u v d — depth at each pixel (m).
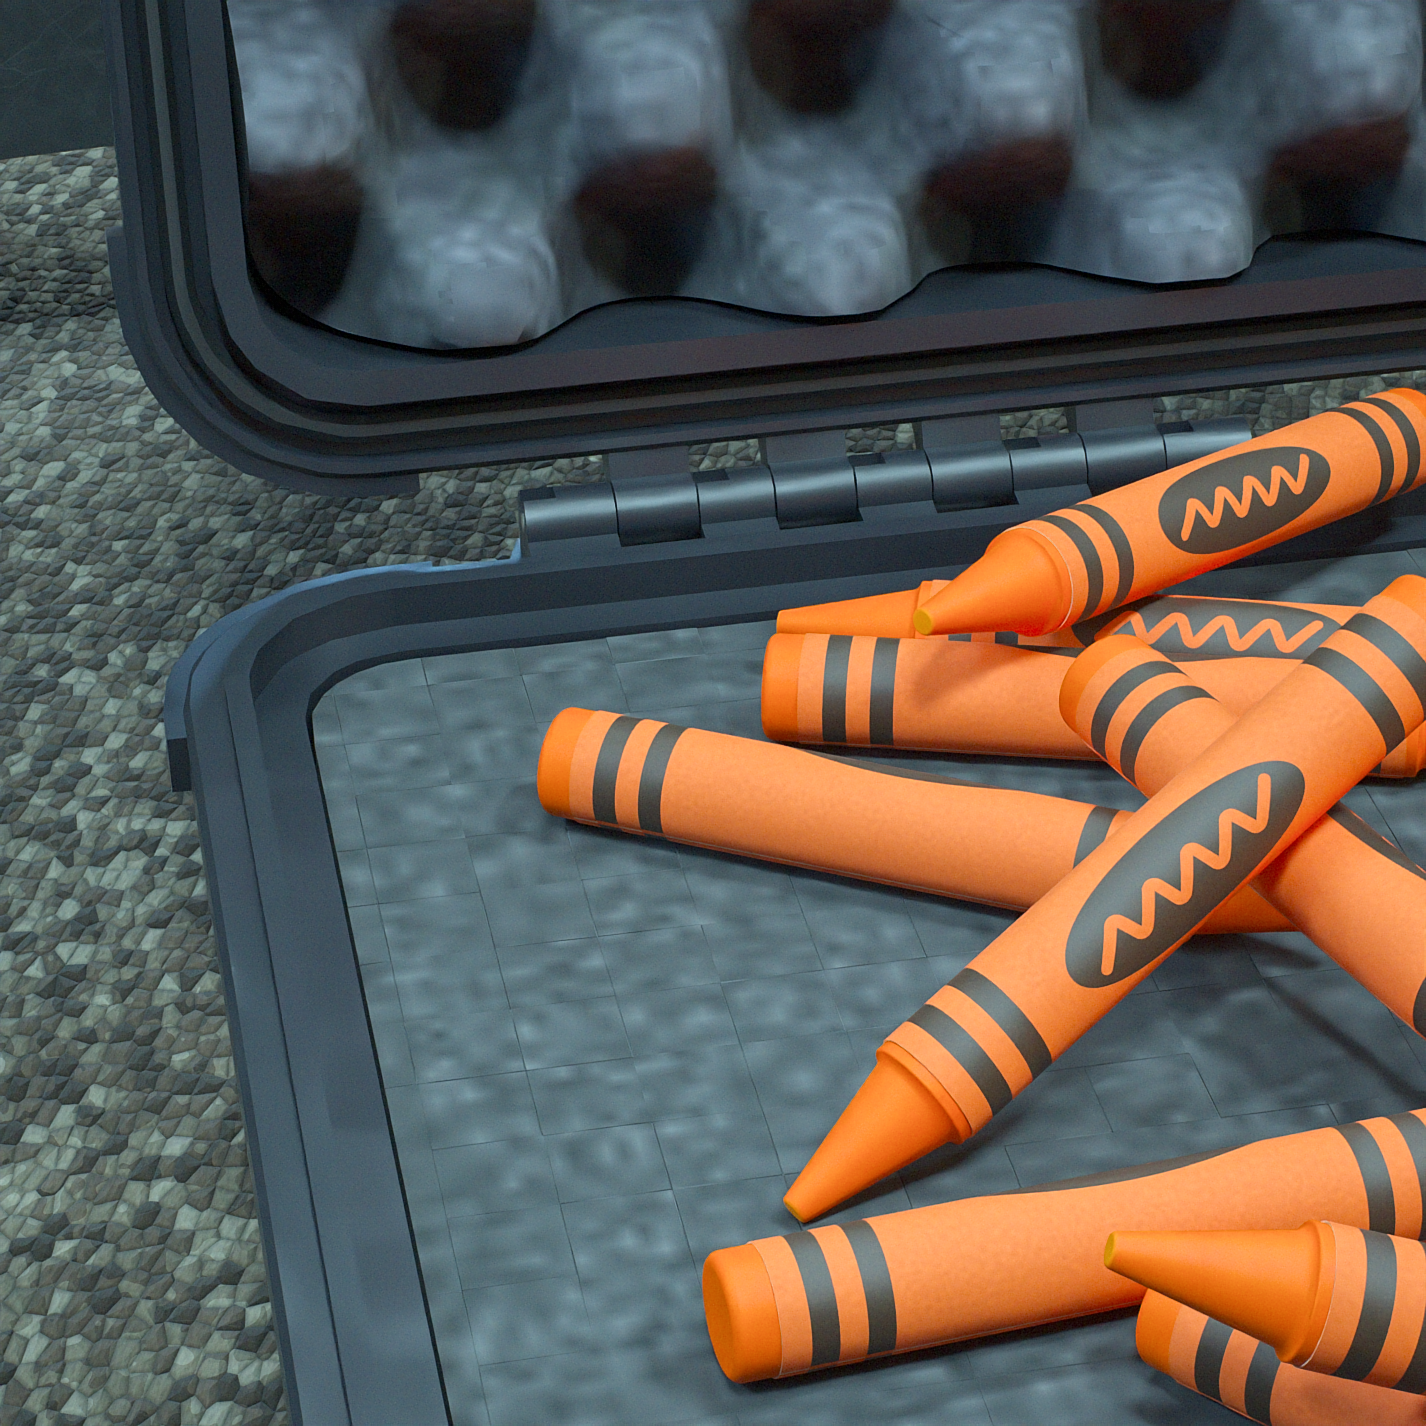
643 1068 0.476
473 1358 0.433
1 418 0.882
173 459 0.865
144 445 0.871
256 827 0.508
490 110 0.584
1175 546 0.532
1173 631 0.534
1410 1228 0.438
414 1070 0.477
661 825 0.510
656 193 0.580
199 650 0.550
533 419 0.575
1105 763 0.530
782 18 0.581
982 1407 0.425
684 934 0.499
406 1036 0.482
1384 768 0.520
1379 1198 0.436
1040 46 0.570
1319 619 0.533
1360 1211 0.436
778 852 0.505
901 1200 0.454
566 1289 0.442
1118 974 0.455
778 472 0.579
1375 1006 0.484
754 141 0.585
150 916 0.721
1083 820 0.493
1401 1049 0.477
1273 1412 0.414
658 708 0.543
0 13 0.843
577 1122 0.467
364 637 0.558
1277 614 0.534
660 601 0.565
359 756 0.535
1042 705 0.523
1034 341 0.588
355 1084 0.473
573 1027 0.483
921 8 0.576
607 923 0.501
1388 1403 0.406
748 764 0.506
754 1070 0.475
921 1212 0.430
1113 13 0.589
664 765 0.508
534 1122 0.468
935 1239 0.427
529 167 0.577
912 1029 0.452
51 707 0.781
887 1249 0.425
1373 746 0.464
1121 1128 0.465
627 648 0.557
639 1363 0.432
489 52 0.580
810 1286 0.422
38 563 0.828
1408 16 0.583
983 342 0.579
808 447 0.582
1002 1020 0.450
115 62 0.550
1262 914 0.487
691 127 0.562
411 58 0.577
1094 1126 0.465
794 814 0.502
